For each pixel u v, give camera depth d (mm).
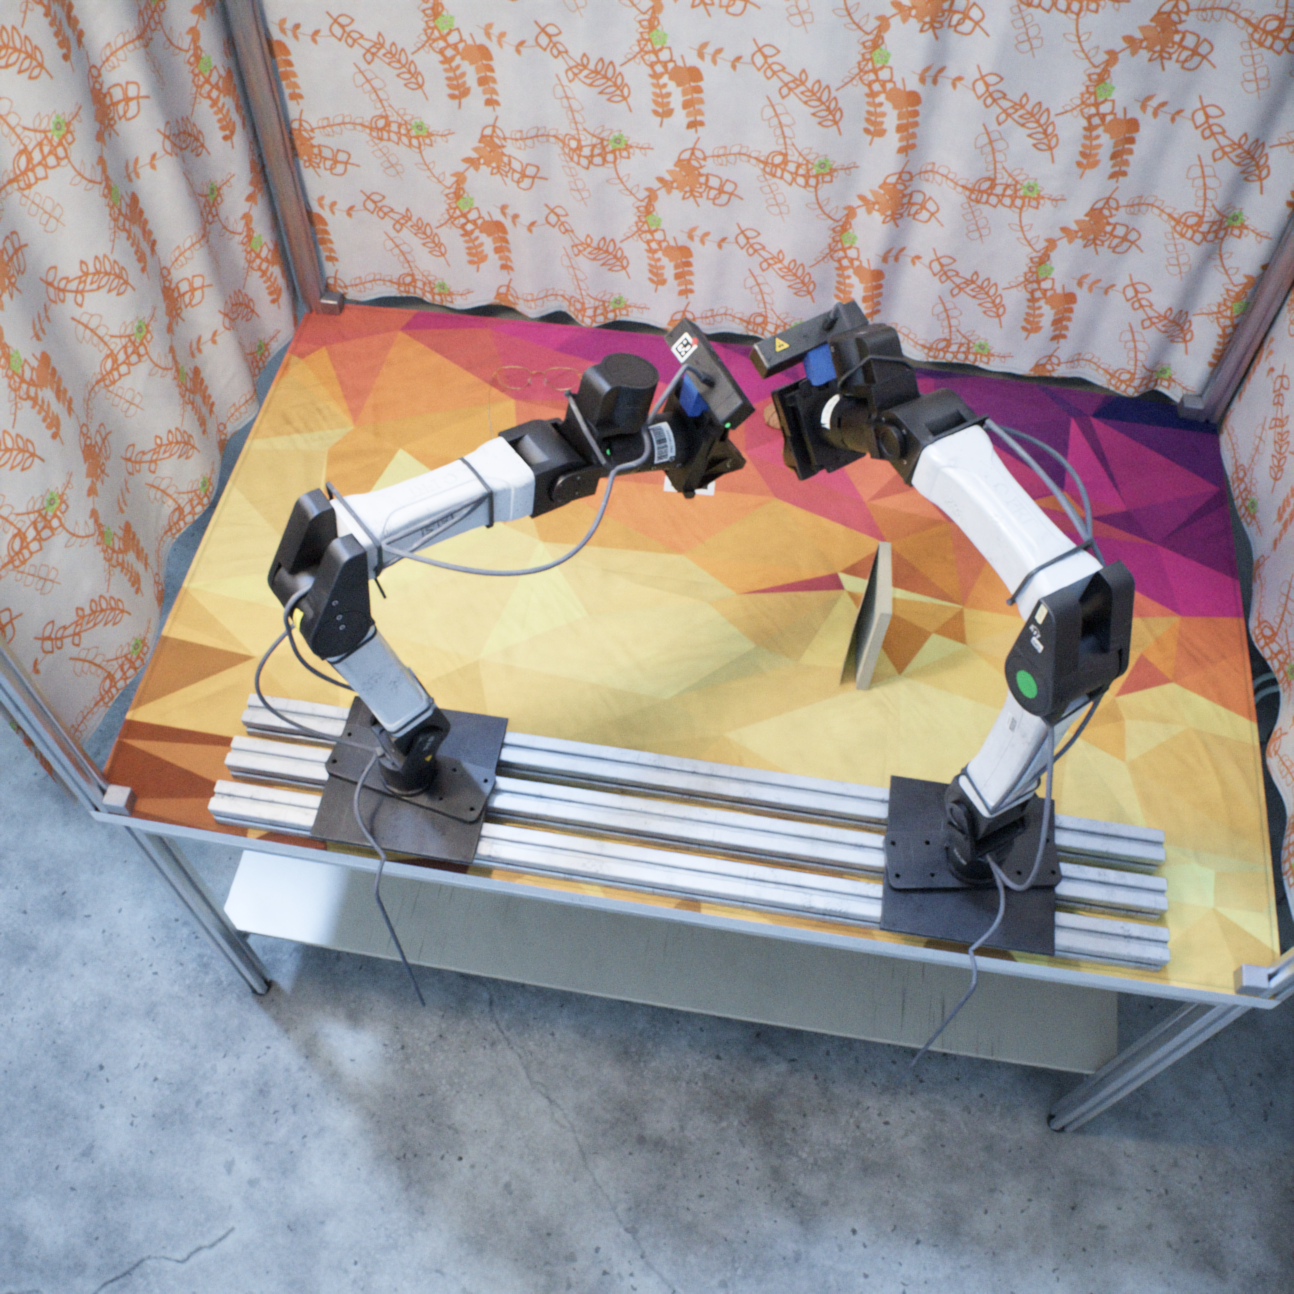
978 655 1560
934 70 1442
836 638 1579
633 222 1733
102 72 1283
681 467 1223
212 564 1671
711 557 1652
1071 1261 1847
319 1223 1915
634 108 1572
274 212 1785
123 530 1496
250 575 1659
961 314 1754
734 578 1633
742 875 1372
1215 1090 1972
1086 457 1731
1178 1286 1818
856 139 1552
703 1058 2036
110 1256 1893
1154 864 1387
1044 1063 1784
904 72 1444
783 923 1384
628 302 1865
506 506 1119
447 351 1872
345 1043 2065
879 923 1363
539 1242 1893
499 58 1540
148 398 1518
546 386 1826
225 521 1710
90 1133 1994
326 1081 2033
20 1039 2079
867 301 1756
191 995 2115
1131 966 1333
